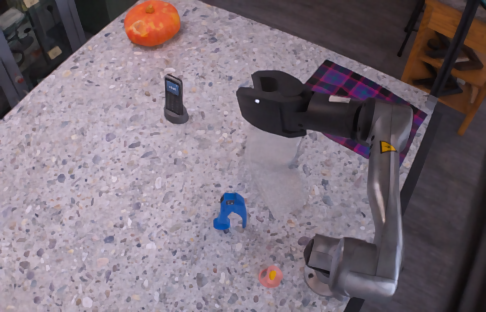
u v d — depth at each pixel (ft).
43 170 3.450
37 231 3.120
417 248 5.978
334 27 8.863
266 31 4.495
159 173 3.449
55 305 2.787
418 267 5.805
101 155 3.546
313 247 2.620
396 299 5.539
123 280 2.923
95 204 3.274
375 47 8.521
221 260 3.030
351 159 3.546
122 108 3.851
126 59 4.235
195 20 4.602
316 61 4.231
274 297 2.874
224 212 2.943
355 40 8.630
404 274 5.750
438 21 5.920
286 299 2.866
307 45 4.372
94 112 3.823
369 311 5.453
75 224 3.168
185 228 3.172
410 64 6.806
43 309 2.762
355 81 4.073
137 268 2.980
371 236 3.141
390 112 1.871
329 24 8.920
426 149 3.628
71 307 2.787
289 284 2.929
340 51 8.411
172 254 3.050
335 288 1.512
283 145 3.610
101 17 7.907
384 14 9.221
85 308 2.789
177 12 4.352
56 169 3.458
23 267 2.939
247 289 2.907
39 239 3.081
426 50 6.750
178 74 4.104
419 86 7.162
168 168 3.478
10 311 2.729
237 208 2.917
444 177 6.697
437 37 6.976
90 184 3.379
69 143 3.617
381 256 1.470
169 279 2.939
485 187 0.358
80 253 3.031
